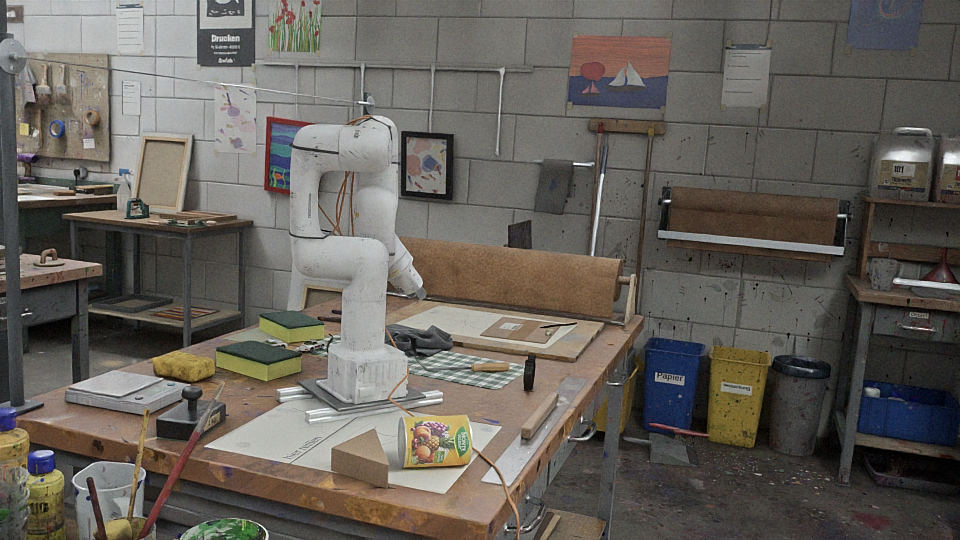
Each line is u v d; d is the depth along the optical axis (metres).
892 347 3.791
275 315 1.967
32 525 1.119
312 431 1.335
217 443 1.259
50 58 5.199
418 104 4.425
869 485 3.422
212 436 1.287
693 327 4.087
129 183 5.158
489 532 1.062
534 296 2.395
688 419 3.863
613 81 4.057
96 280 5.356
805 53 3.748
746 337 4.006
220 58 4.807
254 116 4.781
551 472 1.598
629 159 4.083
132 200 4.560
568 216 4.228
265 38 4.690
